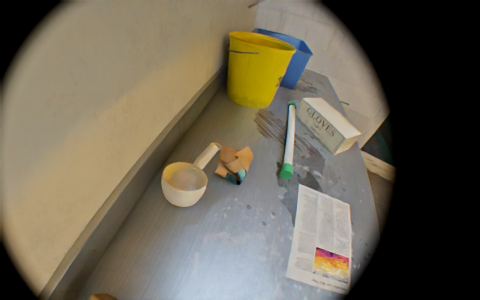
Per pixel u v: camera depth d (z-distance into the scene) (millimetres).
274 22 1114
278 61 464
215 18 436
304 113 560
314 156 477
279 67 484
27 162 136
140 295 252
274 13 1061
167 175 370
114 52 191
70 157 189
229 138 510
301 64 646
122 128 267
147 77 276
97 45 163
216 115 581
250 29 1073
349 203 370
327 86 870
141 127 318
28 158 136
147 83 283
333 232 321
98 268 274
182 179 395
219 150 477
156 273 279
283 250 306
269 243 317
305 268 277
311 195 386
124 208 323
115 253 296
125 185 305
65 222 206
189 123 514
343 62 1054
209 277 278
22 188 136
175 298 253
